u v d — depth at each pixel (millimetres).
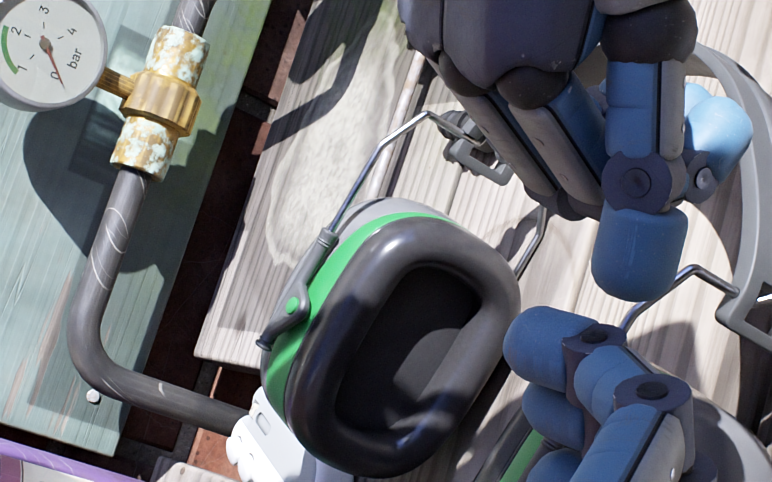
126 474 832
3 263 770
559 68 270
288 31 887
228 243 869
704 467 239
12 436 796
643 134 270
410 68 707
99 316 740
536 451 407
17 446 700
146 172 750
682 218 276
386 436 572
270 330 558
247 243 825
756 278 416
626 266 275
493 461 430
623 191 274
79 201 794
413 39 295
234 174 870
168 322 847
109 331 804
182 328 852
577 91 277
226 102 843
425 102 719
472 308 575
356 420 571
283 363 557
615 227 275
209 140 837
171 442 849
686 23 267
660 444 217
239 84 847
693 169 304
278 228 800
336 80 808
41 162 781
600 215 296
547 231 599
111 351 805
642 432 219
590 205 297
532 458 407
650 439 217
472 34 274
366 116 764
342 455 555
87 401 798
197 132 833
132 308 812
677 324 517
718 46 554
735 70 471
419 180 697
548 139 281
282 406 557
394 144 701
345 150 769
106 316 803
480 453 582
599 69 534
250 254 817
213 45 838
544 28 265
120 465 830
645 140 270
